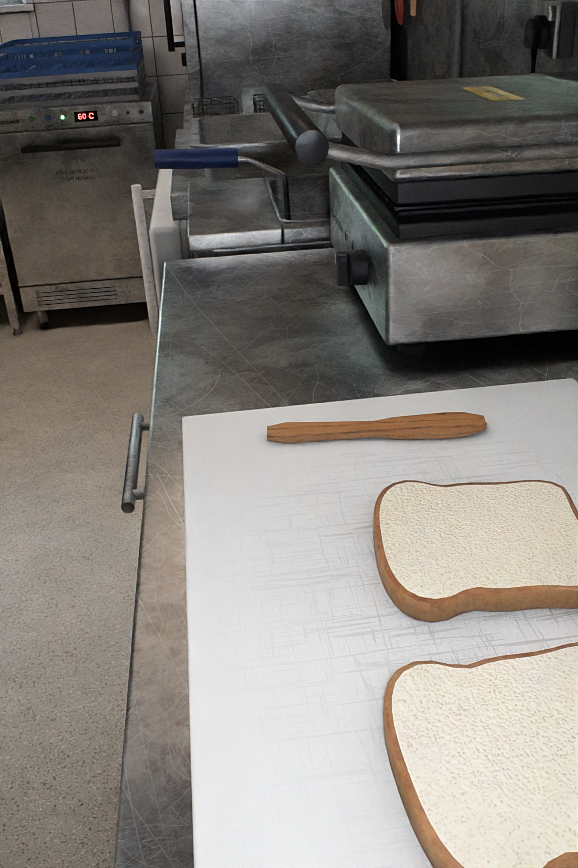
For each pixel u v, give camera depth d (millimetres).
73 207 2992
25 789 1400
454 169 640
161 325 799
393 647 391
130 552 1974
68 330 3251
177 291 883
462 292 673
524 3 1475
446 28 1951
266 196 1155
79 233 3040
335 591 428
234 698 368
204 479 529
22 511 2148
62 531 2062
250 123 1547
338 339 749
